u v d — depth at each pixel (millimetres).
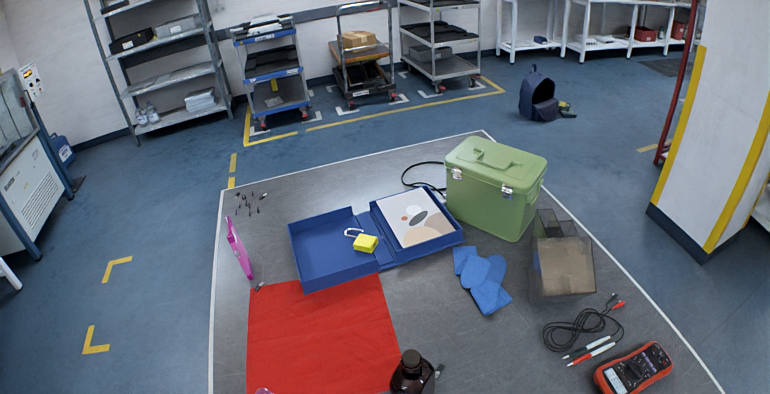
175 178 2817
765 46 938
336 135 3094
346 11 3708
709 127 1397
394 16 3900
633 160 2431
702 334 1274
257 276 802
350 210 921
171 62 3469
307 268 802
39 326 1613
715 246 1507
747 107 1140
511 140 2786
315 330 678
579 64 4150
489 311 661
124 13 3006
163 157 3149
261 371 611
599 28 4668
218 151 3101
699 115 1443
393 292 739
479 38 3349
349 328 677
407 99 3559
